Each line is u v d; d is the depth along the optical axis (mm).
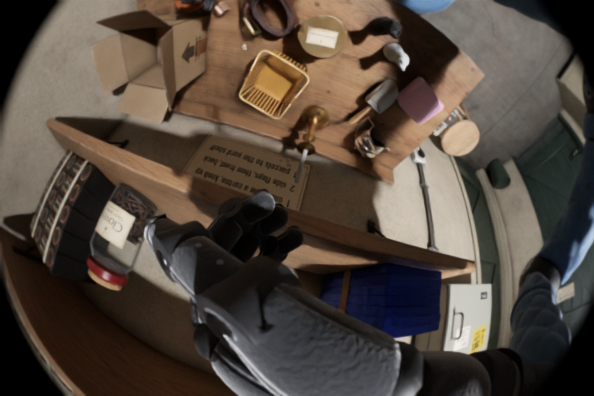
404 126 479
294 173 531
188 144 483
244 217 89
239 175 478
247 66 418
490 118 859
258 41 348
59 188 122
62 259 93
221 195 163
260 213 91
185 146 477
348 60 359
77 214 141
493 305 629
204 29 295
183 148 471
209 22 290
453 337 266
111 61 202
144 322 232
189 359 230
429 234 585
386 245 187
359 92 431
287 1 235
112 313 200
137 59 287
